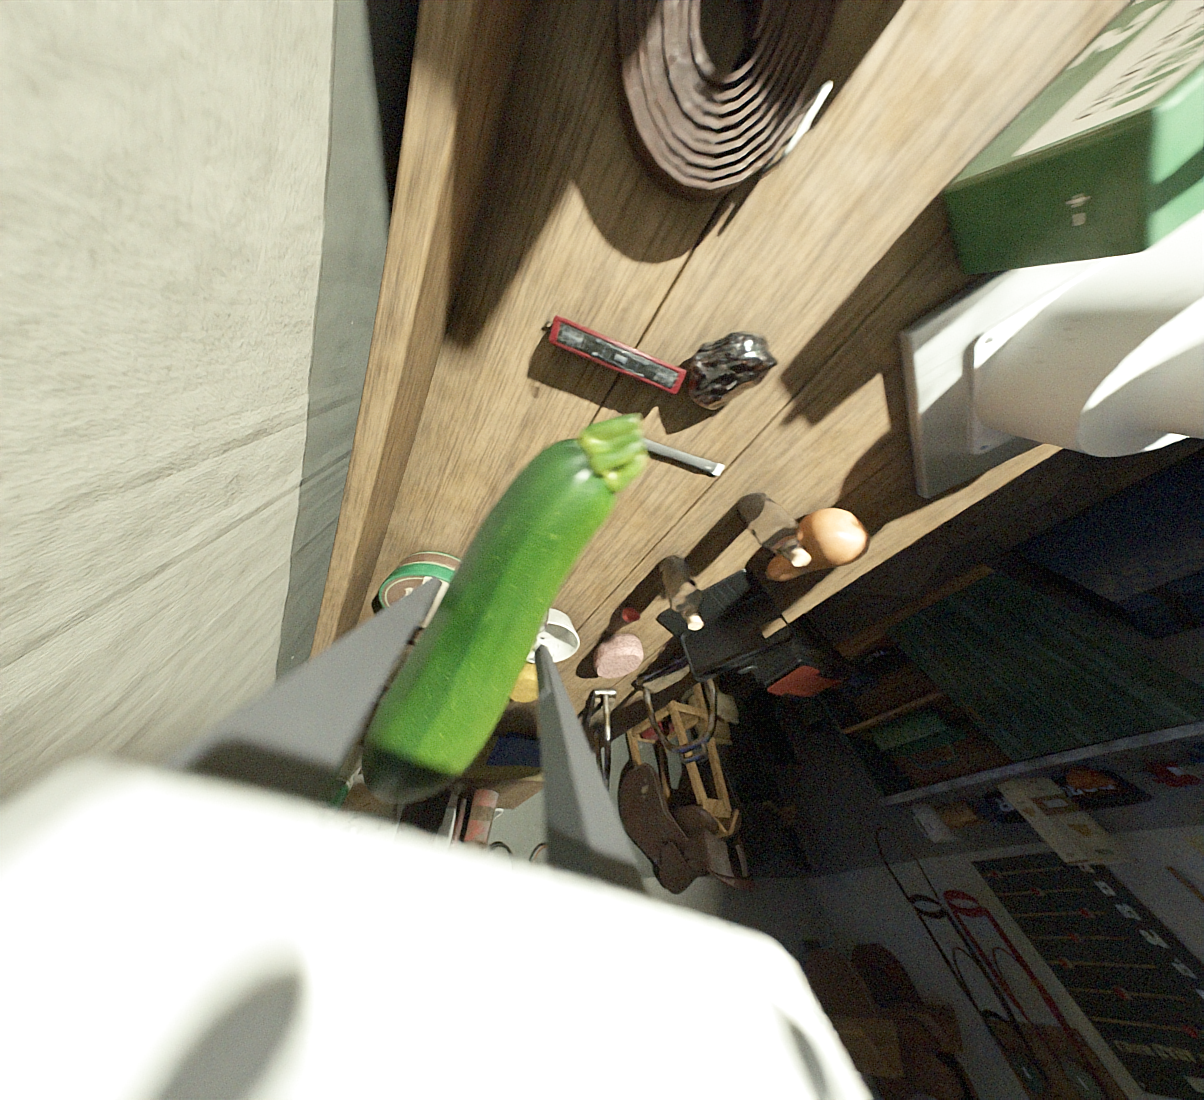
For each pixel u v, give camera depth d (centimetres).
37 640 11.9
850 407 30.1
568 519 9.4
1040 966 146.3
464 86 14.0
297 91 11.6
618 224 21.4
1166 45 15.6
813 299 24.7
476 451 30.2
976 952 158.7
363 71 13.5
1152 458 139.7
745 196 21.1
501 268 22.3
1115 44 17.5
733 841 152.0
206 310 11.7
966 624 165.7
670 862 150.1
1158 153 15.1
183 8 8.6
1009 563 175.6
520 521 9.5
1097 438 24.2
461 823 89.4
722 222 21.7
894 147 20.4
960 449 32.2
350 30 12.5
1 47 6.8
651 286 23.5
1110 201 16.8
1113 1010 132.5
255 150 11.1
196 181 10.0
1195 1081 121.0
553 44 17.4
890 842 192.0
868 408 30.3
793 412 30.0
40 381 8.9
